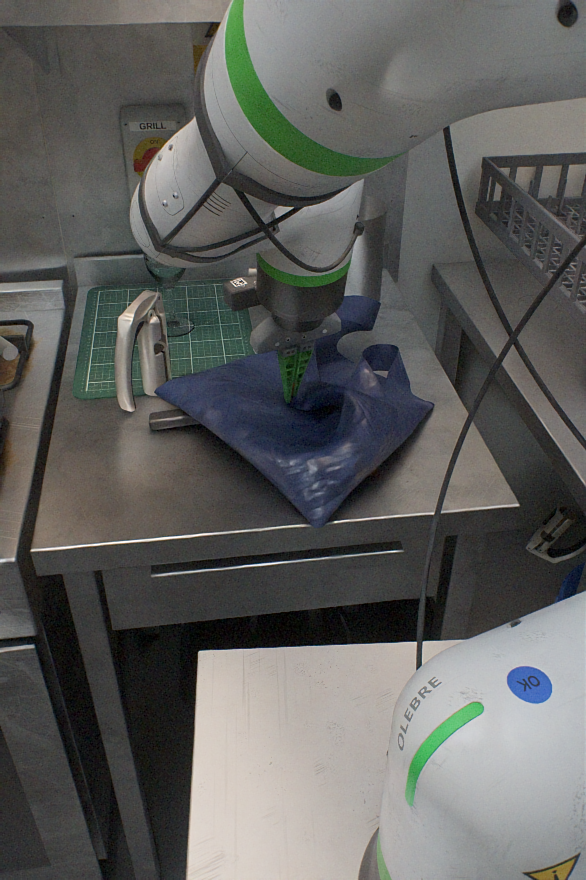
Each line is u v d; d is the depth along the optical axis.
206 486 0.951
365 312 1.149
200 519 0.903
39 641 1.006
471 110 0.357
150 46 1.210
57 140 1.270
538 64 0.332
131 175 1.246
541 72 0.338
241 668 0.726
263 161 0.443
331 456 0.897
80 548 0.868
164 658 1.846
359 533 0.915
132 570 0.937
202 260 0.701
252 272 0.867
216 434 0.980
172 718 1.717
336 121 0.372
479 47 0.312
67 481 0.958
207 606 0.991
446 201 1.424
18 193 1.310
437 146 1.364
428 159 1.375
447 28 0.303
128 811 1.241
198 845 0.596
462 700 0.407
